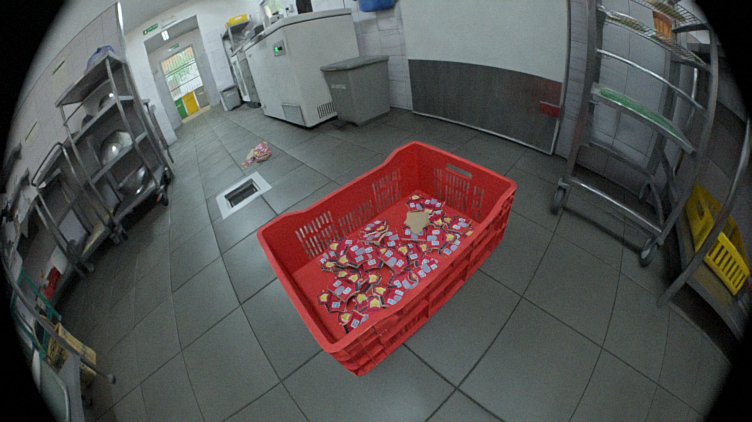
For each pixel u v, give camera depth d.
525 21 0.699
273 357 0.531
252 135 1.918
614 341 0.374
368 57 1.352
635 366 0.289
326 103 1.607
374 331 0.402
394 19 1.263
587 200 0.767
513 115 1.061
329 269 0.694
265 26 1.455
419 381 0.458
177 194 1.380
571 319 0.470
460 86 1.198
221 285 0.726
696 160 0.193
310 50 1.318
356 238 0.791
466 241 0.497
